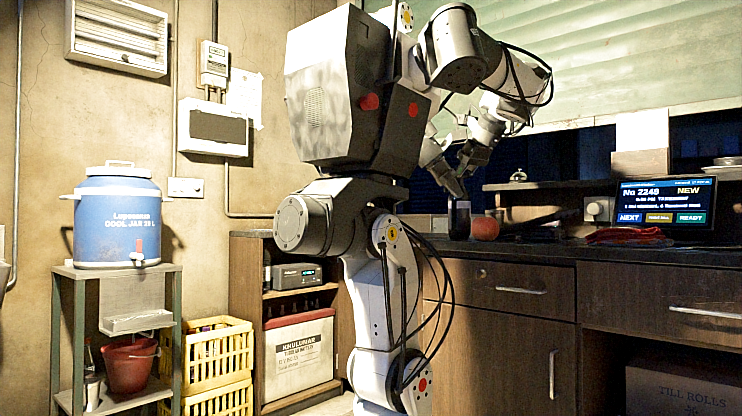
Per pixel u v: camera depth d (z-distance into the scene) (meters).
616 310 1.046
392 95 0.893
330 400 2.391
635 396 1.220
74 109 1.785
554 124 1.809
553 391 1.106
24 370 1.654
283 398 2.226
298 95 0.944
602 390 1.230
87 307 1.807
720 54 1.465
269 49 2.476
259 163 2.416
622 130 1.487
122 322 1.474
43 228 1.704
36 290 1.685
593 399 1.171
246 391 2.037
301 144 0.959
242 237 2.187
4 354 1.612
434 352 0.949
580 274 1.102
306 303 2.453
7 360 1.618
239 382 1.988
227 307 2.264
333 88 0.866
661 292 0.985
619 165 1.453
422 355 1.041
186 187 2.103
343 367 2.397
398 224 0.954
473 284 1.304
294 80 0.946
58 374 1.692
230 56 2.298
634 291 1.021
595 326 1.094
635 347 1.489
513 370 1.215
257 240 2.096
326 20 0.886
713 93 1.475
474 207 5.737
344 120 0.857
